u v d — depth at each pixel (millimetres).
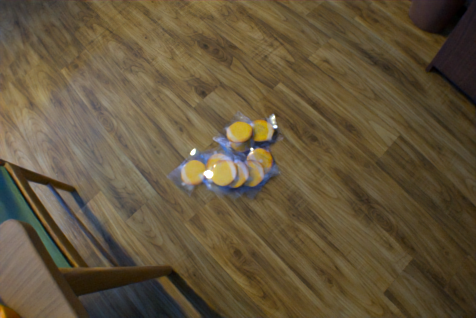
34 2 1496
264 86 1167
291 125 1106
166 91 1200
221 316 924
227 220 1020
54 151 1166
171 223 1033
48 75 1298
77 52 1321
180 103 1177
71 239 1045
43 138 1192
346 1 1273
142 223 1042
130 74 1245
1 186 655
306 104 1127
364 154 1047
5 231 342
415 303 873
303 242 975
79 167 1132
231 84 1183
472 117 1050
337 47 1197
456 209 952
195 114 1156
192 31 1287
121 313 949
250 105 1146
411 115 1076
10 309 299
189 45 1263
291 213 1008
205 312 932
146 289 969
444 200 967
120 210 1064
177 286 965
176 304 947
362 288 909
